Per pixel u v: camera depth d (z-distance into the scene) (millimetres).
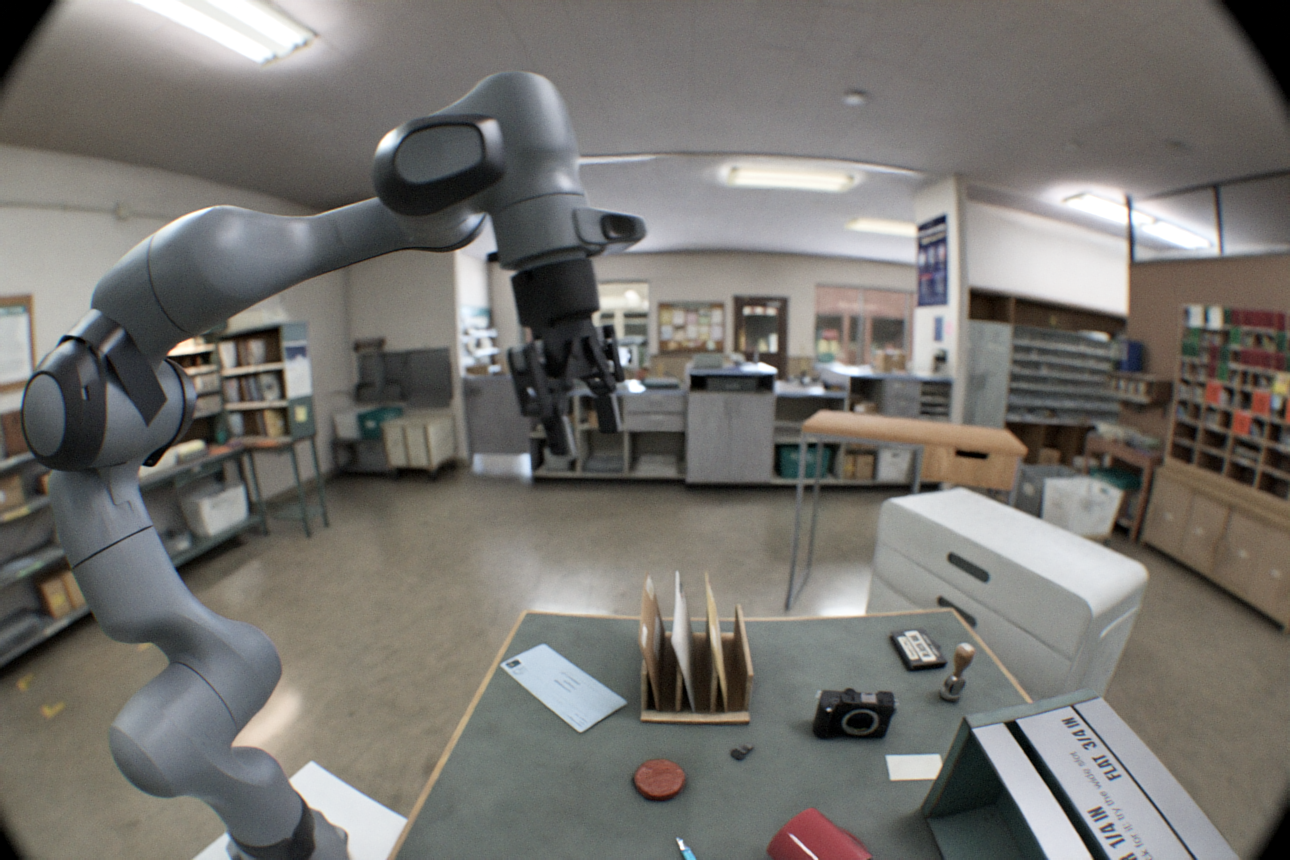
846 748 622
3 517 1135
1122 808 248
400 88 2244
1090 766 314
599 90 2603
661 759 619
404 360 5131
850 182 4028
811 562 2956
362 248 420
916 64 1921
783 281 8959
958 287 3725
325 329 4678
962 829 430
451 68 2131
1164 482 2382
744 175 4125
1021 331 4262
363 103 2319
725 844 483
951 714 649
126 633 289
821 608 2422
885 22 1607
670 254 9027
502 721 706
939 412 4209
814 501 2722
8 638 1061
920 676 758
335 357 4901
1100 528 2237
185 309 291
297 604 2349
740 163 3987
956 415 4005
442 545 3263
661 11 1750
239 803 338
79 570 263
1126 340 2866
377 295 4972
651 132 3327
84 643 1516
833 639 907
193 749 292
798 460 4333
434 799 536
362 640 2101
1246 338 1554
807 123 2982
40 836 482
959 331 3820
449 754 625
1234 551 1655
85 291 1819
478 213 395
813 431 2181
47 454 212
